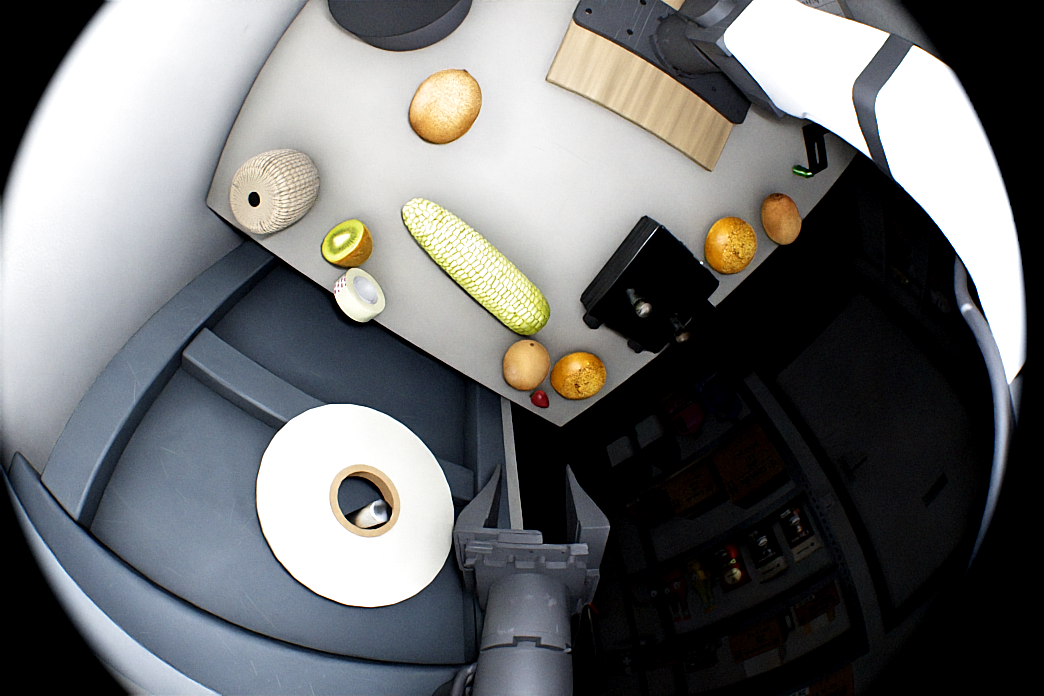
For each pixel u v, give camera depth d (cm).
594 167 27.3
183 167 17.0
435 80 18.4
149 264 19.0
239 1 7.9
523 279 30.5
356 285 31.1
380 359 43.5
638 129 24.9
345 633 16.5
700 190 28.4
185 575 10.3
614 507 157.5
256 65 16.6
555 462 196.5
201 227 26.7
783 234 26.7
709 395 153.9
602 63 20.2
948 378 44.0
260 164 18.2
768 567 79.4
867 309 112.2
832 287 141.1
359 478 29.3
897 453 65.8
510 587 16.3
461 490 34.5
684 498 131.3
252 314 31.2
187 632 6.0
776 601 78.9
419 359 49.7
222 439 20.6
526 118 24.3
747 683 54.2
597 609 155.8
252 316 31.0
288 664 9.7
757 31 6.8
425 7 13.8
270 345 31.0
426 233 25.9
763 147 24.6
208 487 16.9
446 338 38.1
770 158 25.3
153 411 15.9
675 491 137.4
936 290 48.7
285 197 20.4
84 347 10.8
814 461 108.6
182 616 6.6
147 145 10.5
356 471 21.9
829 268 134.1
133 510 9.7
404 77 21.1
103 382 10.6
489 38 19.5
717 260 30.9
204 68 10.8
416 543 21.4
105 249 10.9
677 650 78.2
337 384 35.3
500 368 41.5
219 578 12.5
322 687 9.7
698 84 19.9
